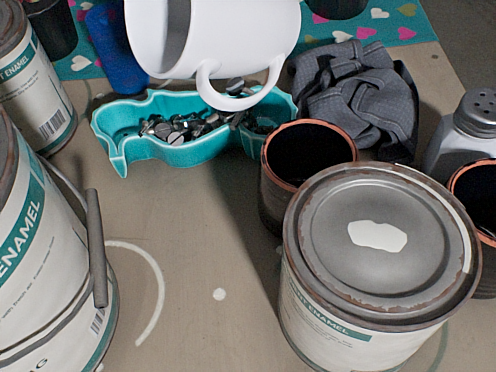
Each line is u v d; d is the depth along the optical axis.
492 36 1.665
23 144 0.239
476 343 0.346
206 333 0.355
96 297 0.282
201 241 0.401
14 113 0.407
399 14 0.571
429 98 0.491
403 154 0.431
